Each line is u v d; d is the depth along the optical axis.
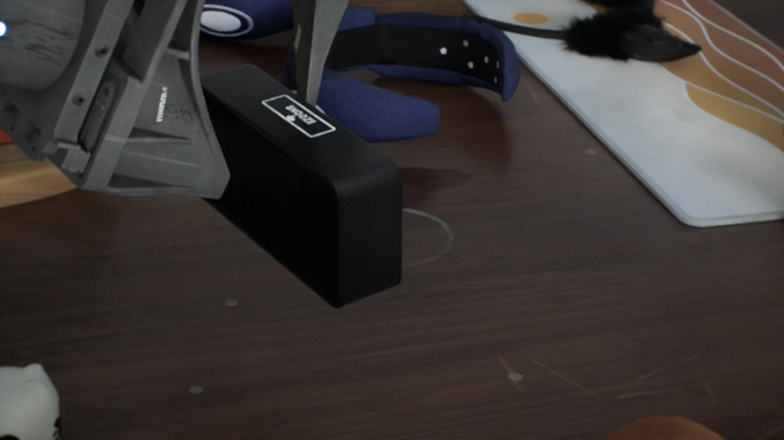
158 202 0.948
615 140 1.047
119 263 0.877
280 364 0.789
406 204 0.958
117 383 0.768
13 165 0.945
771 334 0.833
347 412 0.752
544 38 1.192
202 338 0.808
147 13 0.617
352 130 1.008
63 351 0.792
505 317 0.839
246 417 0.745
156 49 0.610
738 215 0.952
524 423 0.749
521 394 0.772
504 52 1.067
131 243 0.899
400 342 0.812
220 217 0.933
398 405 0.759
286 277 0.870
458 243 0.914
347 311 0.839
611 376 0.790
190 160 0.670
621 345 0.817
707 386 0.785
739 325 0.841
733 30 1.254
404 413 0.753
